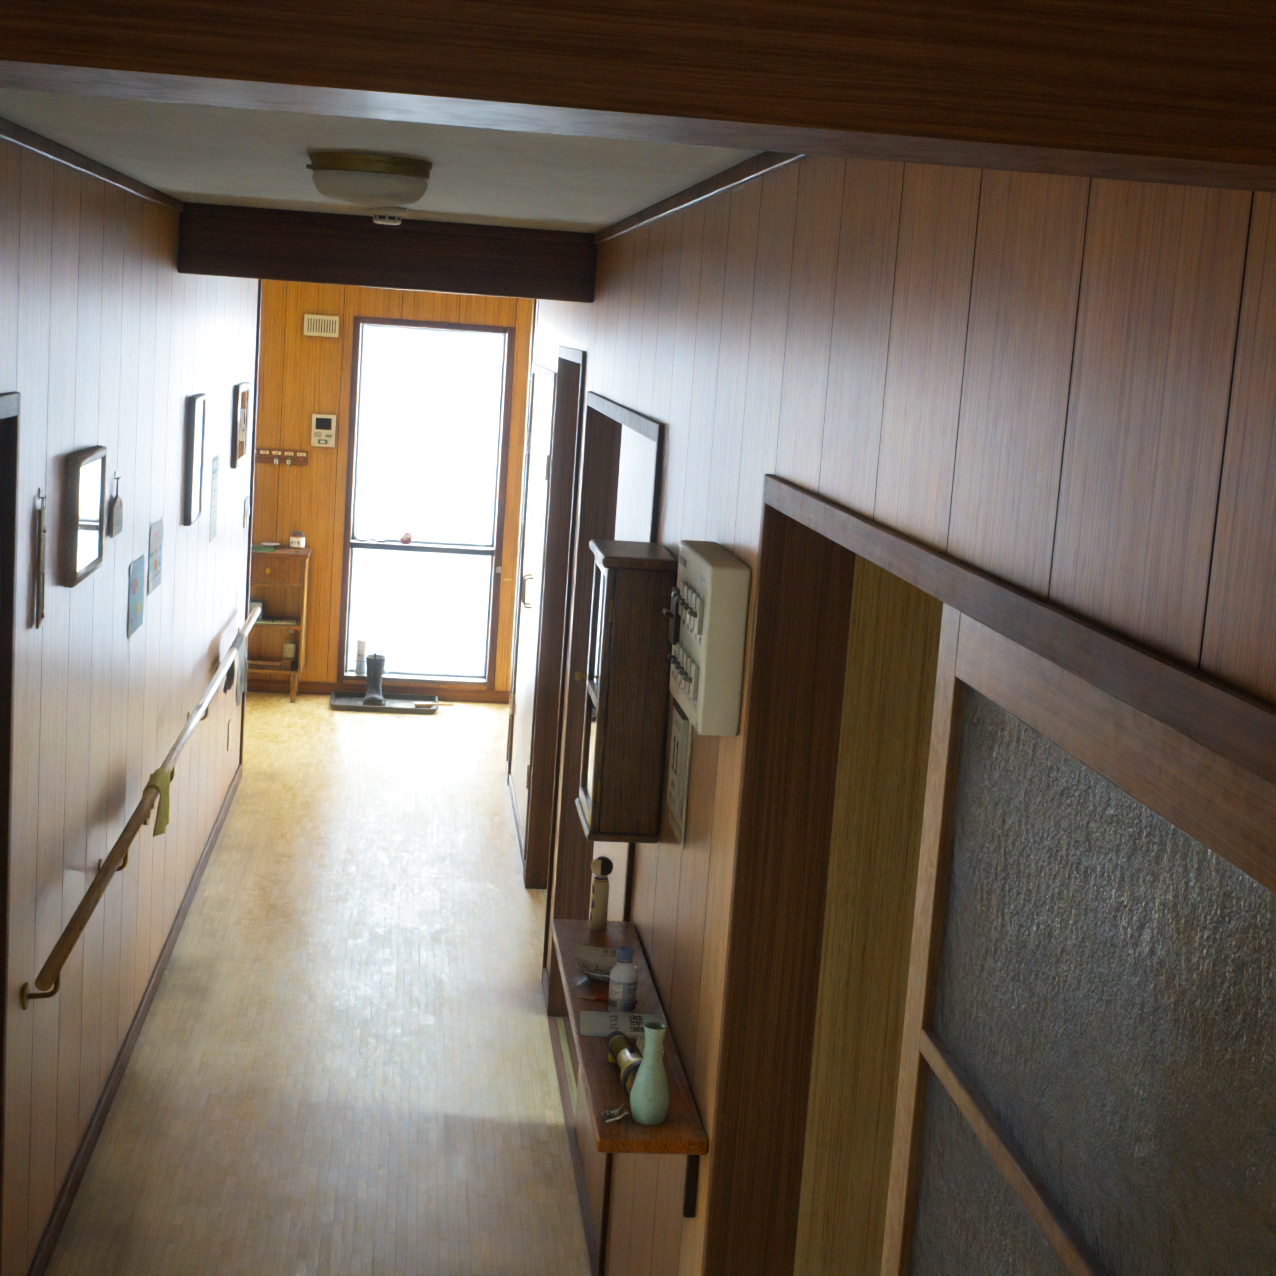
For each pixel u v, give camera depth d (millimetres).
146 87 705
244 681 8109
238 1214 4783
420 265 6018
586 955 3993
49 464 4044
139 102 2950
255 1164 5068
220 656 7957
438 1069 5794
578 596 6094
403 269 6015
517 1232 4792
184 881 7046
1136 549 1412
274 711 10725
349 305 10965
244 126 3228
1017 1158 1659
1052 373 1621
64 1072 4634
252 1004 6222
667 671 3855
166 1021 6024
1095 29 685
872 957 3229
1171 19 688
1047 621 1562
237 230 5943
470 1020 6217
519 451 11195
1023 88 686
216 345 7178
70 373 4231
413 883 7669
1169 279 1377
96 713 4833
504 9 663
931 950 1949
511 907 7446
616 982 3651
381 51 660
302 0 655
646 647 3841
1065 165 752
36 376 3860
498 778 9527
